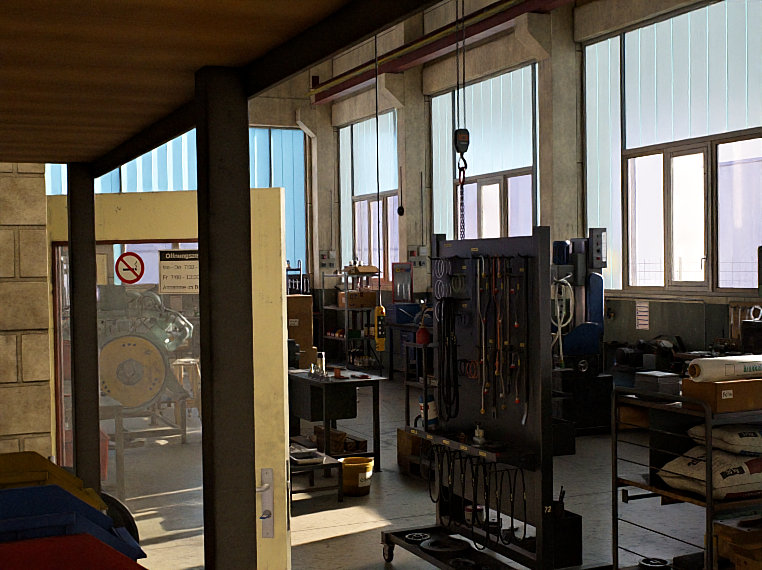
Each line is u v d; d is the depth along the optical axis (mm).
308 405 9179
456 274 5887
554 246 10719
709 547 4517
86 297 1506
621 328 11735
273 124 19378
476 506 5805
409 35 15972
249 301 808
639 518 7122
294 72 705
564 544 5350
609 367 11956
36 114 1029
